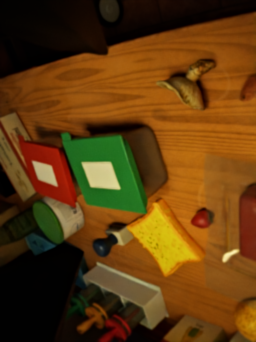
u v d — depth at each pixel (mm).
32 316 104
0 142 769
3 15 60
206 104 397
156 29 1475
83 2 67
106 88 509
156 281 644
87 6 71
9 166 791
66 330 766
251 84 321
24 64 1784
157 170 508
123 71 469
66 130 639
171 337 578
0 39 1330
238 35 331
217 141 409
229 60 351
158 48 410
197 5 1285
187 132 436
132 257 668
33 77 644
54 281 119
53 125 666
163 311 656
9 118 742
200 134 423
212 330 561
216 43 353
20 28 73
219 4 1219
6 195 956
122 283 700
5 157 785
